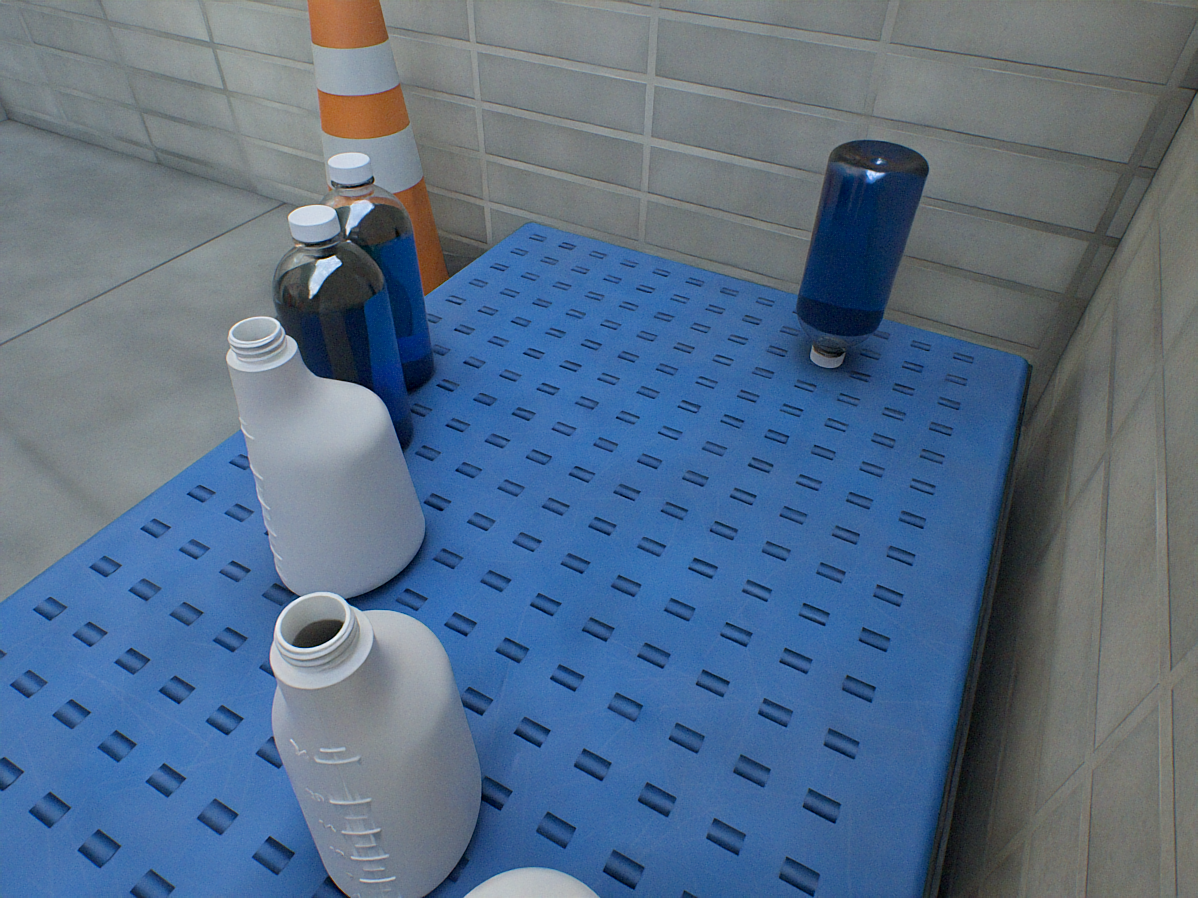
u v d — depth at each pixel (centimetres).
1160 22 64.5
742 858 39.4
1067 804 36.5
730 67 83.5
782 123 84.3
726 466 61.3
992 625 68.3
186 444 85.9
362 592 49.8
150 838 39.4
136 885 37.7
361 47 81.8
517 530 55.7
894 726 45.0
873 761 43.4
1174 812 26.8
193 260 116.7
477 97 101.2
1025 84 71.6
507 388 68.1
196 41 119.7
